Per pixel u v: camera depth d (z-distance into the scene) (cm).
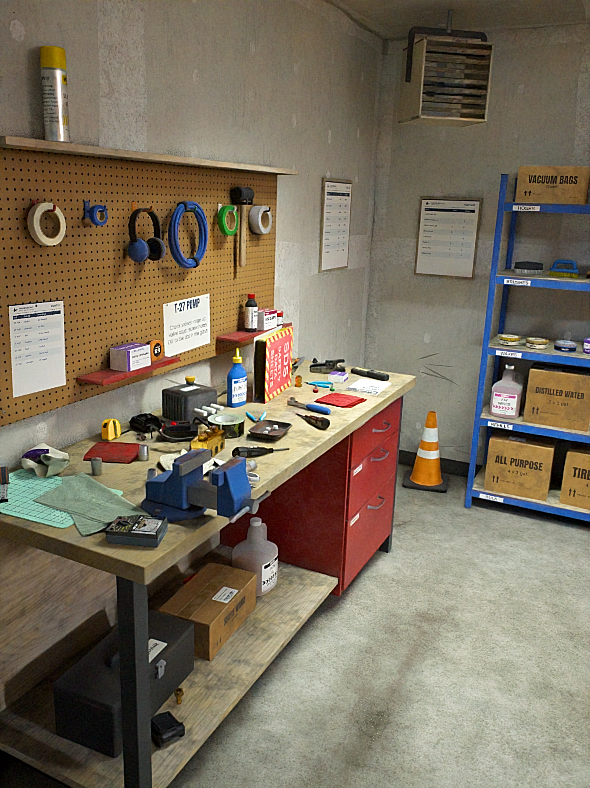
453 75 389.7
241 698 238.5
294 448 222.0
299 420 250.4
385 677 251.6
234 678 220.9
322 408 258.1
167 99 236.6
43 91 182.3
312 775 207.6
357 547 292.1
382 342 445.0
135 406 246.1
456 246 408.7
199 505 170.2
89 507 173.7
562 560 339.6
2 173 178.6
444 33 341.3
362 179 404.7
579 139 368.2
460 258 409.2
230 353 299.6
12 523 165.7
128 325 232.3
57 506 174.3
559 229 382.6
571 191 341.9
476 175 396.1
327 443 232.6
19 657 206.8
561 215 380.5
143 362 228.7
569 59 362.1
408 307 431.9
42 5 184.8
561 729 229.3
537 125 376.0
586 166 336.9
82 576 227.0
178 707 207.6
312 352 377.5
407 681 249.8
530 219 388.2
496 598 304.7
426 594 306.0
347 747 218.7
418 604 298.1
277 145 309.2
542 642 274.9
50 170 192.6
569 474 370.4
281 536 290.3
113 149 198.3
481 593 308.2
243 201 277.8
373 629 279.6
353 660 260.3
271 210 308.2
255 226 291.0
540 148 377.8
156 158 215.8
